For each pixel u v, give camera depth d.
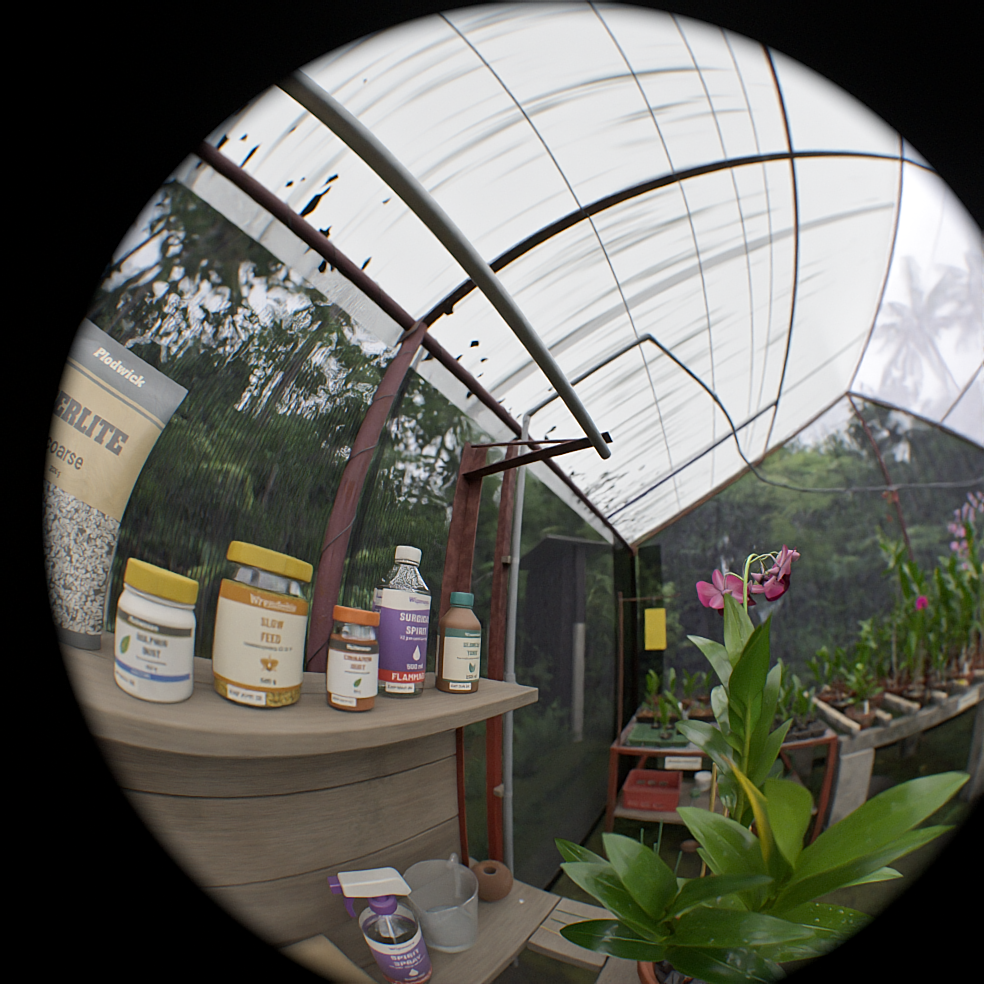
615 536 2.196
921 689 0.529
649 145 0.348
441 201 0.396
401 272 0.508
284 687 0.142
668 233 0.606
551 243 0.580
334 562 0.385
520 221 0.505
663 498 2.103
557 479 1.372
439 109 0.185
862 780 0.467
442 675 0.328
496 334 0.765
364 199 0.313
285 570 0.168
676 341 0.986
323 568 0.372
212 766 0.087
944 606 0.661
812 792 0.896
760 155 0.305
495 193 0.421
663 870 0.097
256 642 0.131
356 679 0.193
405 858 0.227
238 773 0.111
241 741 0.076
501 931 0.144
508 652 0.675
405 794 0.293
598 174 0.424
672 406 1.302
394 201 0.350
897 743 0.787
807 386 1.581
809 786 0.971
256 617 0.136
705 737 0.239
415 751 0.344
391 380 0.526
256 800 0.111
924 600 0.657
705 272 0.743
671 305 0.842
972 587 0.558
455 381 0.791
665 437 1.387
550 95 0.205
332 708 0.176
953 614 0.574
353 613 0.213
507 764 0.562
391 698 0.251
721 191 0.472
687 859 0.743
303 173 0.178
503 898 0.225
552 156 0.338
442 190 0.373
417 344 0.596
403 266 0.498
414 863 0.233
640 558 2.560
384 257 0.457
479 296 0.649
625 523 2.201
